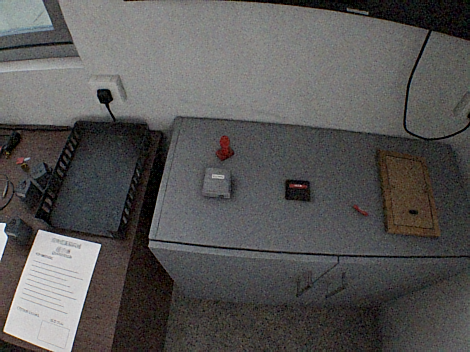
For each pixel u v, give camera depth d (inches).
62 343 23.43
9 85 31.70
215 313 52.24
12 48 29.32
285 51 25.98
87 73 29.92
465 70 23.97
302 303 47.66
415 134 30.73
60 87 31.88
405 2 17.50
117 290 26.56
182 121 34.18
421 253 25.62
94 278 27.07
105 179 32.98
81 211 30.76
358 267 26.67
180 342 49.23
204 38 25.61
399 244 26.21
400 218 27.01
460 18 17.36
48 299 25.58
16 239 27.14
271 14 22.93
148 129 34.38
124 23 24.55
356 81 27.78
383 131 33.39
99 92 29.81
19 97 33.56
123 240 29.31
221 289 40.93
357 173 30.55
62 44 28.92
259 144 32.45
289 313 52.16
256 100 31.72
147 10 23.37
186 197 28.96
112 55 27.76
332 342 48.96
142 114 35.20
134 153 34.93
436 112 29.40
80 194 31.89
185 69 28.90
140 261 34.29
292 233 27.02
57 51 29.61
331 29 23.35
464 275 29.68
